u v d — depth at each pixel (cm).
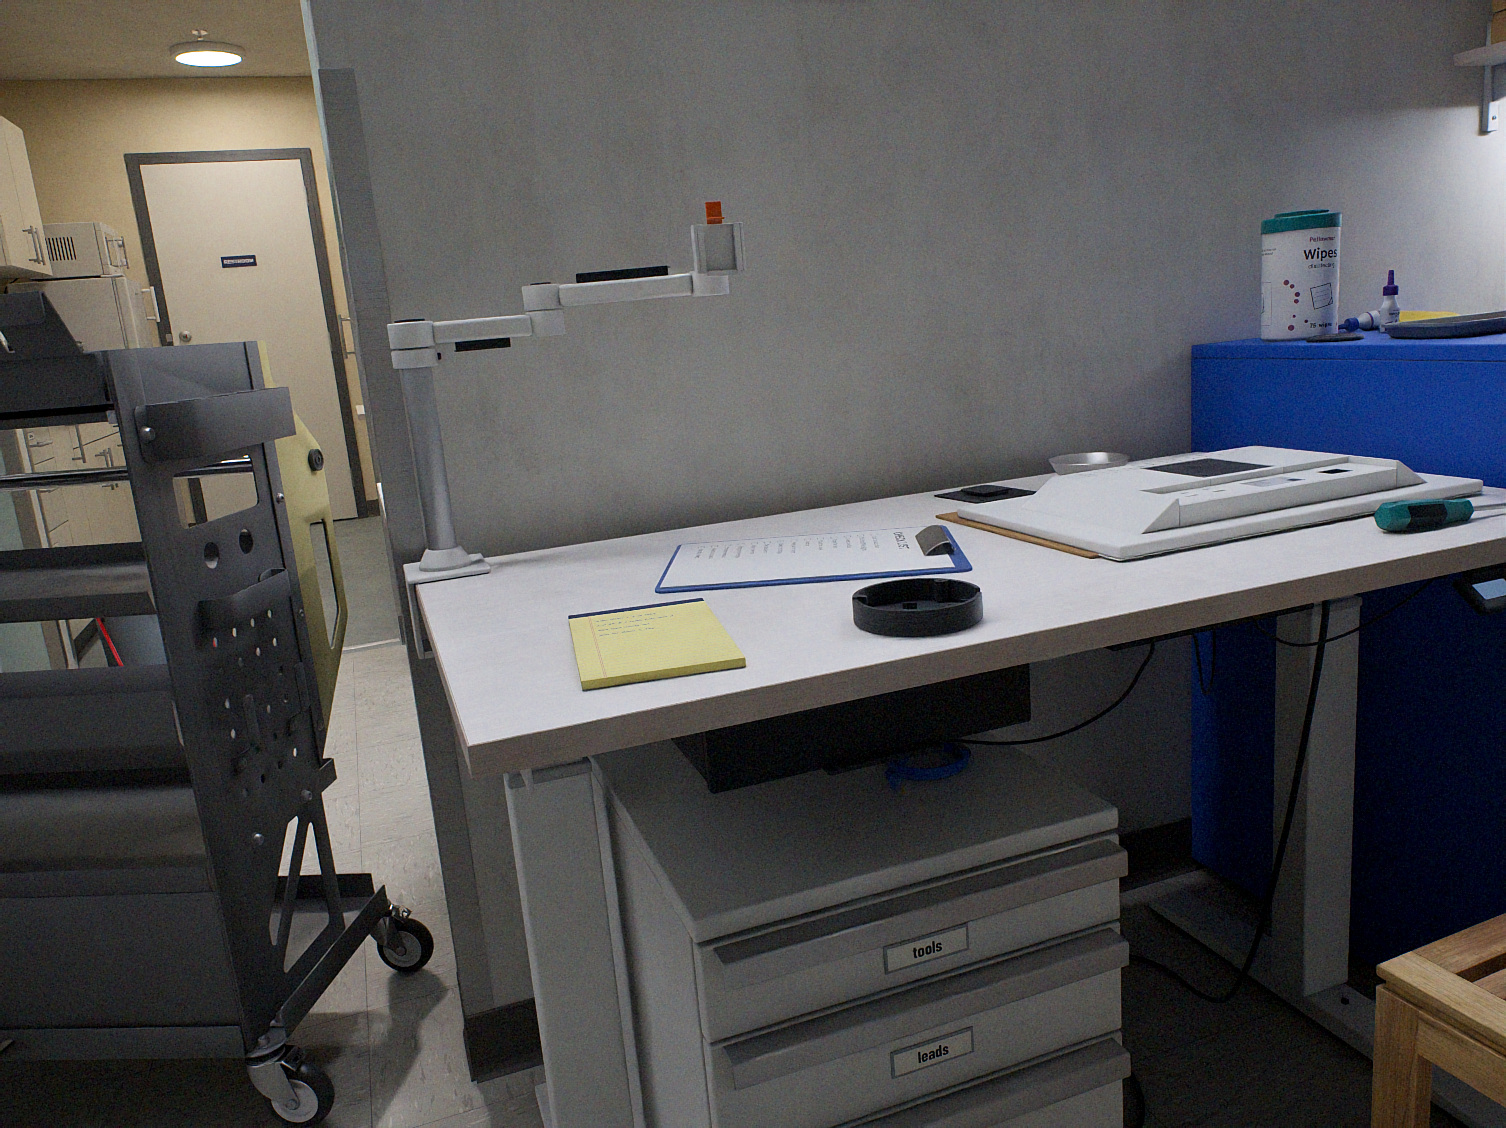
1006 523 125.7
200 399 137.0
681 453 149.3
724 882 92.2
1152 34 162.8
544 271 139.2
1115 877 96.9
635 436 146.8
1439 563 103.2
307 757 164.4
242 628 149.7
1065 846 98.1
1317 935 149.5
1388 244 184.7
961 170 156.1
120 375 127.8
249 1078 145.4
